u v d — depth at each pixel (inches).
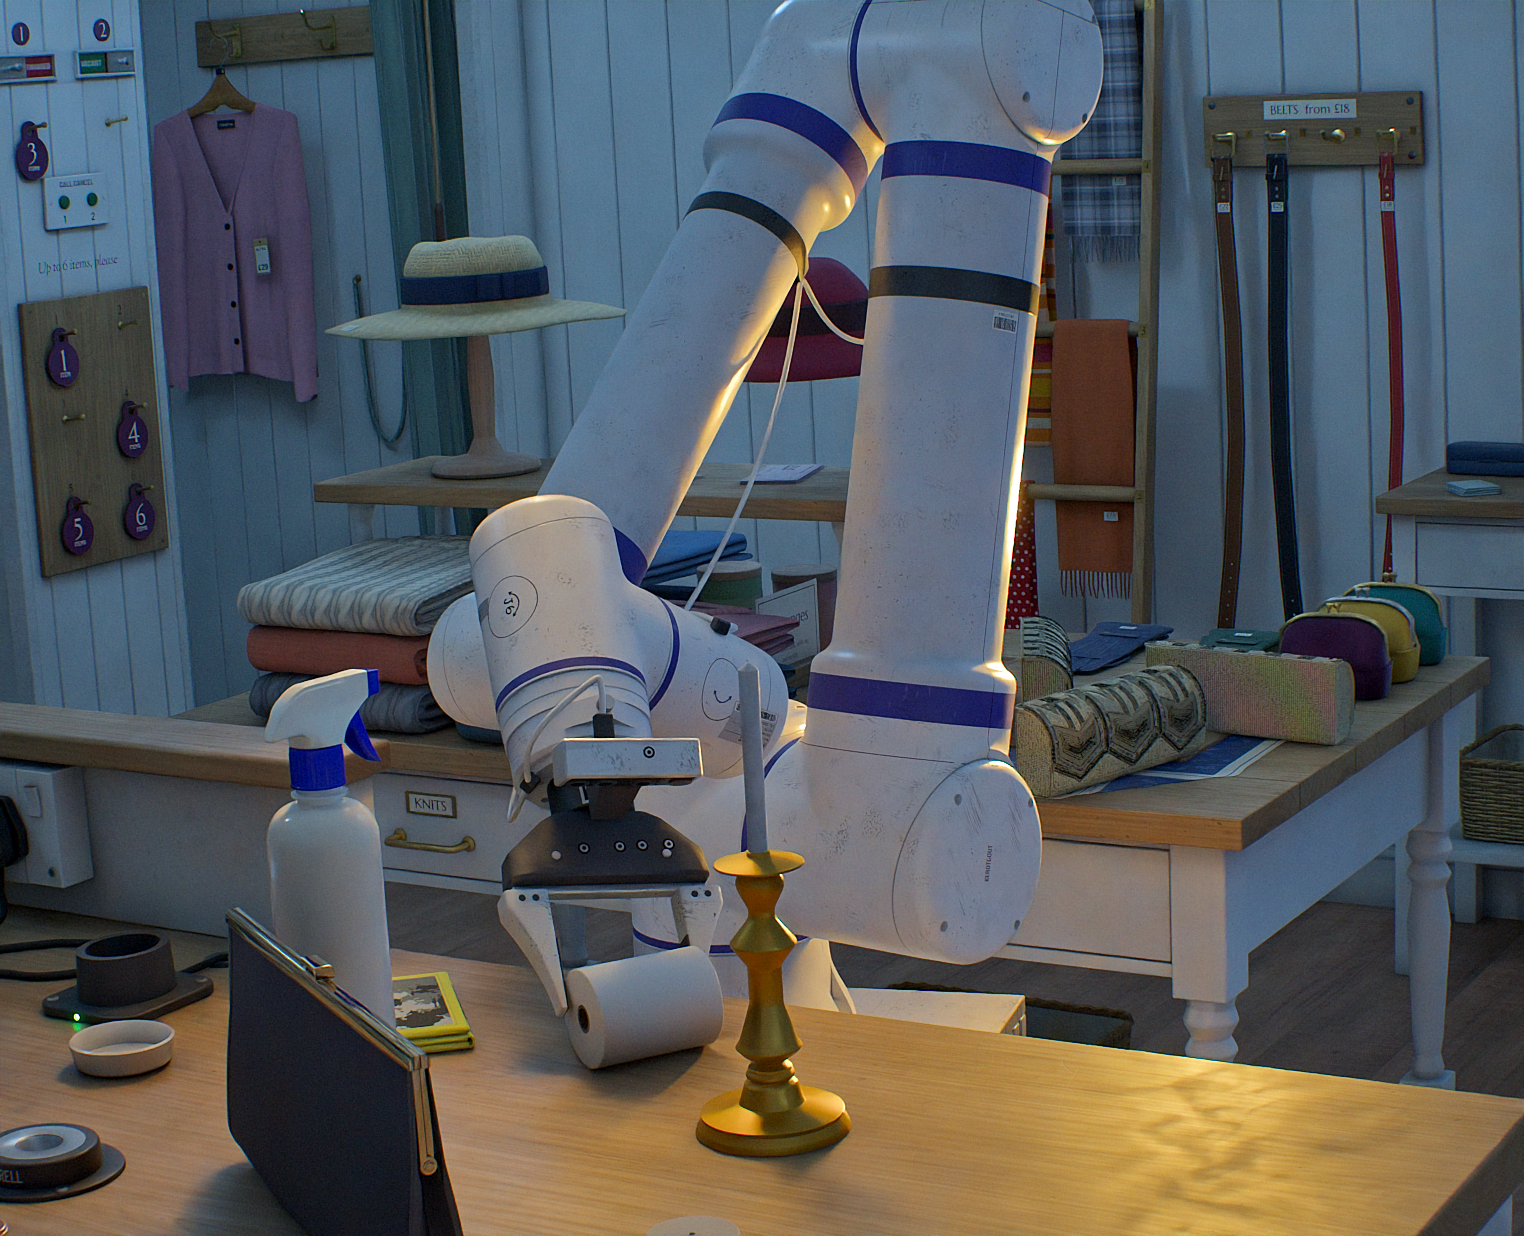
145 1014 74.97
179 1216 61.64
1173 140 200.90
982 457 86.30
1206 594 206.05
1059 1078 67.49
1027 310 87.17
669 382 85.45
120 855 84.04
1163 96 200.66
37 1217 61.82
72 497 187.26
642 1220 60.38
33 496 185.25
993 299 86.22
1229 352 199.11
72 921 84.86
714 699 78.70
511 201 227.50
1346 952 192.86
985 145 86.05
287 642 135.12
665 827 73.57
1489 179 189.53
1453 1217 58.75
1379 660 128.42
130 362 191.47
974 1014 96.49
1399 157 191.73
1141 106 197.67
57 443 186.09
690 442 85.61
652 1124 66.01
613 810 72.64
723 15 217.87
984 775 85.75
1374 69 192.26
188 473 252.58
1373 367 196.34
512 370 229.02
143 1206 62.29
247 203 239.17
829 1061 69.62
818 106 88.77
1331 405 198.46
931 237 86.21
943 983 191.81
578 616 74.68
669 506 85.26
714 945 90.51
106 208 188.85
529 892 71.47
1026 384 87.68
